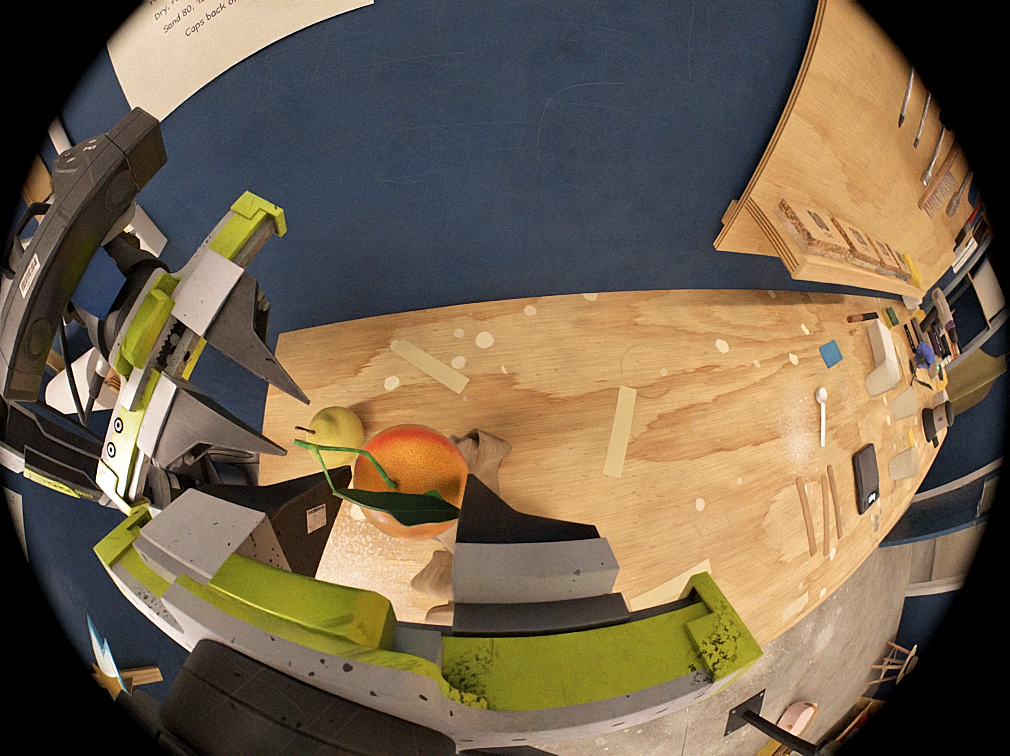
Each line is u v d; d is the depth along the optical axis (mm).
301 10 82
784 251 221
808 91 104
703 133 214
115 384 204
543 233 351
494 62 165
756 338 429
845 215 230
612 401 396
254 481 1191
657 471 355
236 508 62
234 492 72
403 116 201
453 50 152
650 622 50
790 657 632
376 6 103
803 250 210
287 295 381
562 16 126
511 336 439
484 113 209
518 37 145
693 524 322
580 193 298
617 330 439
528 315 453
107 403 207
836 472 316
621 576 304
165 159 57
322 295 398
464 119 213
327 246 320
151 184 145
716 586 54
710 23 101
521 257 387
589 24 131
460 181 274
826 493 304
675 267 419
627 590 296
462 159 251
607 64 164
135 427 77
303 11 84
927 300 464
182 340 101
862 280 207
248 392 668
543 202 308
